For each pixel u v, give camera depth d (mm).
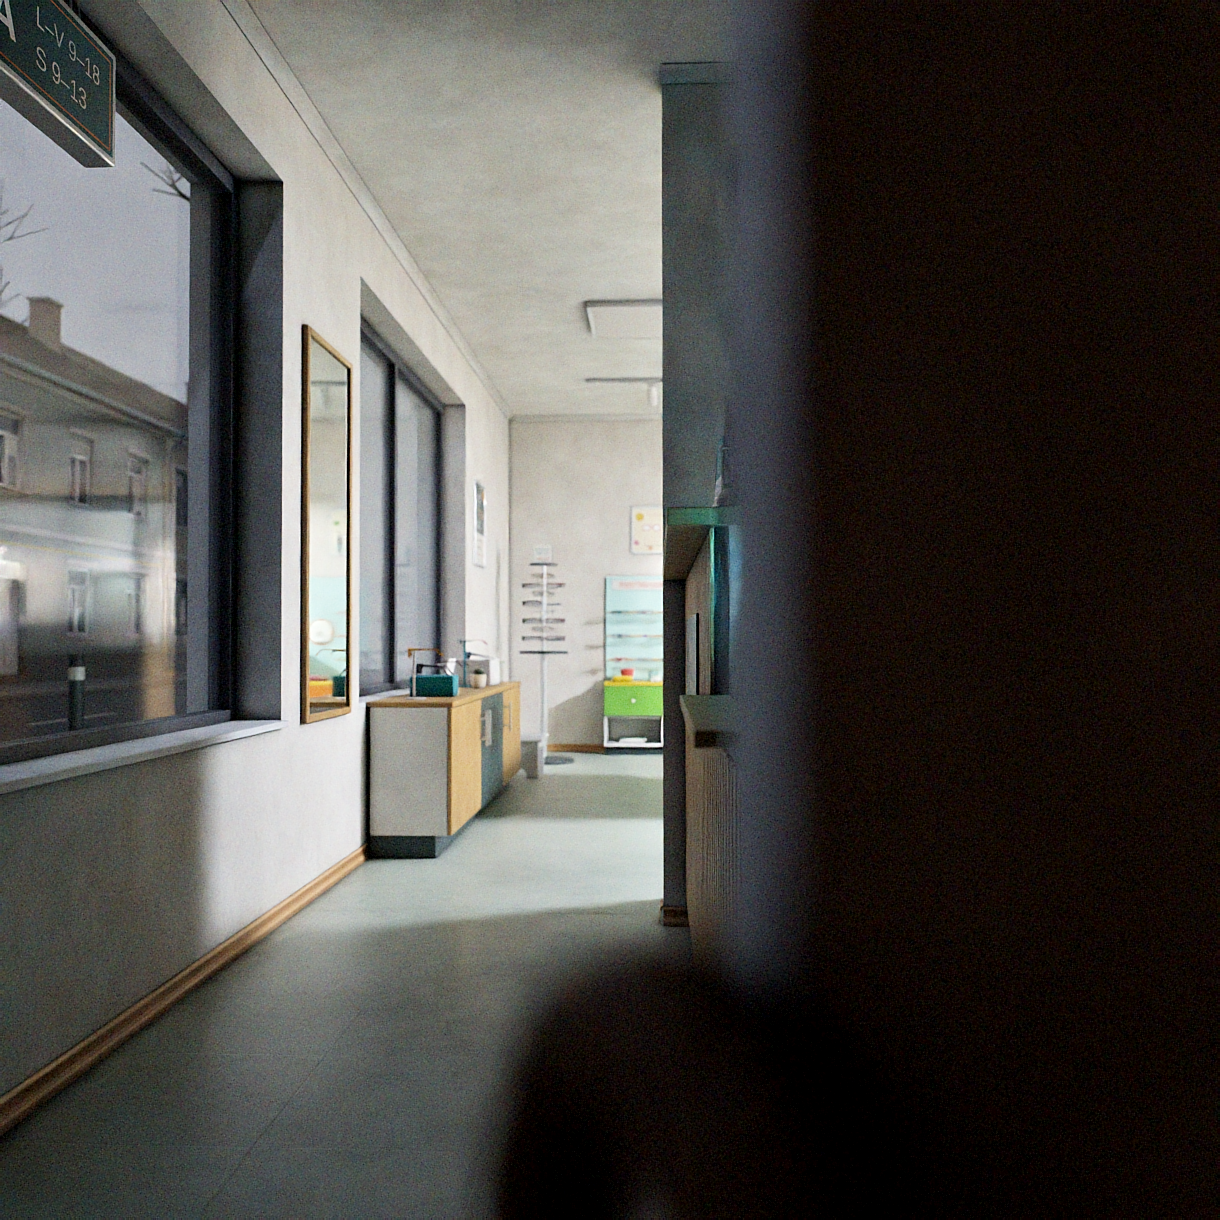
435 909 3411
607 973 119
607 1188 145
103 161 2320
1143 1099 116
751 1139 92
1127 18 118
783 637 121
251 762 3040
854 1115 117
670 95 3264
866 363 118
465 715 4510
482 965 2823
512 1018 2428
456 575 6443
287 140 3347
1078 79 118
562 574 8272
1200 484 117
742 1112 94
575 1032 120
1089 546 117
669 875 3221
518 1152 144
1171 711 116
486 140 3721
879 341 118
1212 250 117
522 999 2556
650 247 4738
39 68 2063
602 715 8238
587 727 8241
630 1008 111
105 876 2237
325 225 3729
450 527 6450
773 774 132
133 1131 1871
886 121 119
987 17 119
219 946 2804
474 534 6711
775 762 130
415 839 4214
